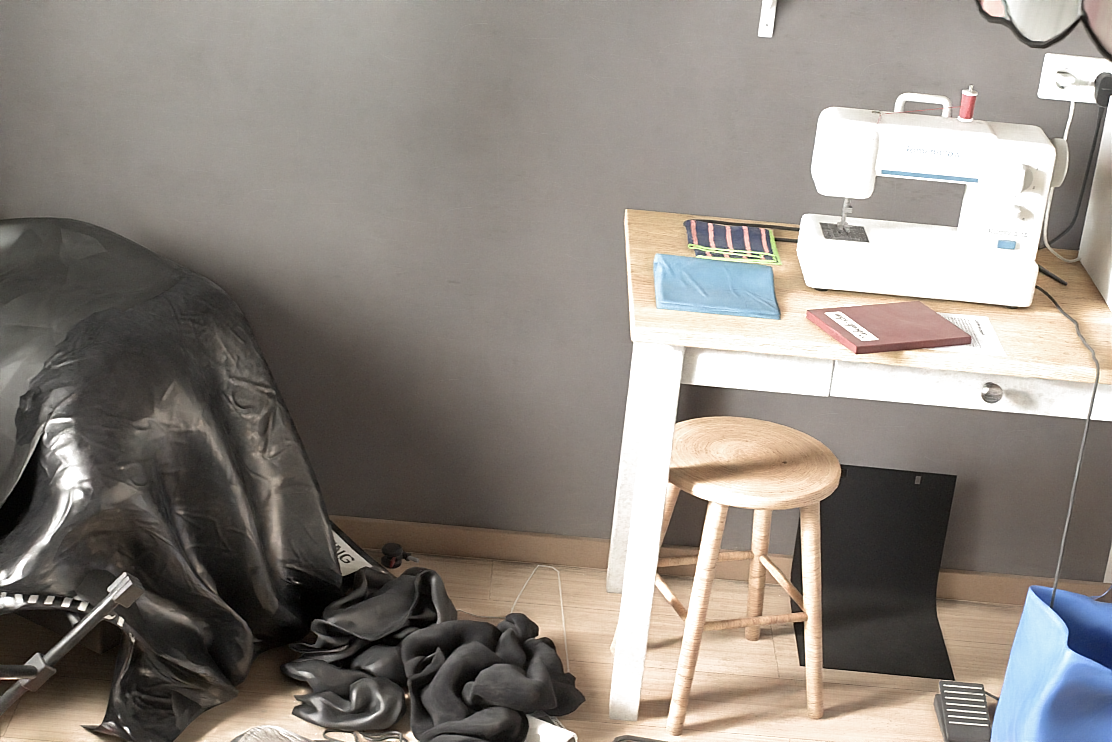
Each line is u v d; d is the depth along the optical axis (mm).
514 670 3455
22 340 3405
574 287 3869
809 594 3575
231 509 3467
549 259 3848
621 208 3809
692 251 3608
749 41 3686
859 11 3664
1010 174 3401
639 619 3513
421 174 3786
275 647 3624
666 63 3703
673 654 3811
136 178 3793
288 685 3595
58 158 3779
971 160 3419
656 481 3412
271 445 3606
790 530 4063
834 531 4028
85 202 3811
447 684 3449
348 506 4050
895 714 3694
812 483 3480
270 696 3558
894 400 3364
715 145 3761
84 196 3807
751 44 3688
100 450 3289
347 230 3829
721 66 3704
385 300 3882
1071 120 3738
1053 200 3797
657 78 3713
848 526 4024
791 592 3664
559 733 3438
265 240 3838
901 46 3688
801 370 3346
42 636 3664
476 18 3673
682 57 3698
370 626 3638
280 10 3670
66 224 3635
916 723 3673
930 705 3733
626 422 3858
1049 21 1056
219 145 3767
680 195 3798
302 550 3621
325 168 3783
